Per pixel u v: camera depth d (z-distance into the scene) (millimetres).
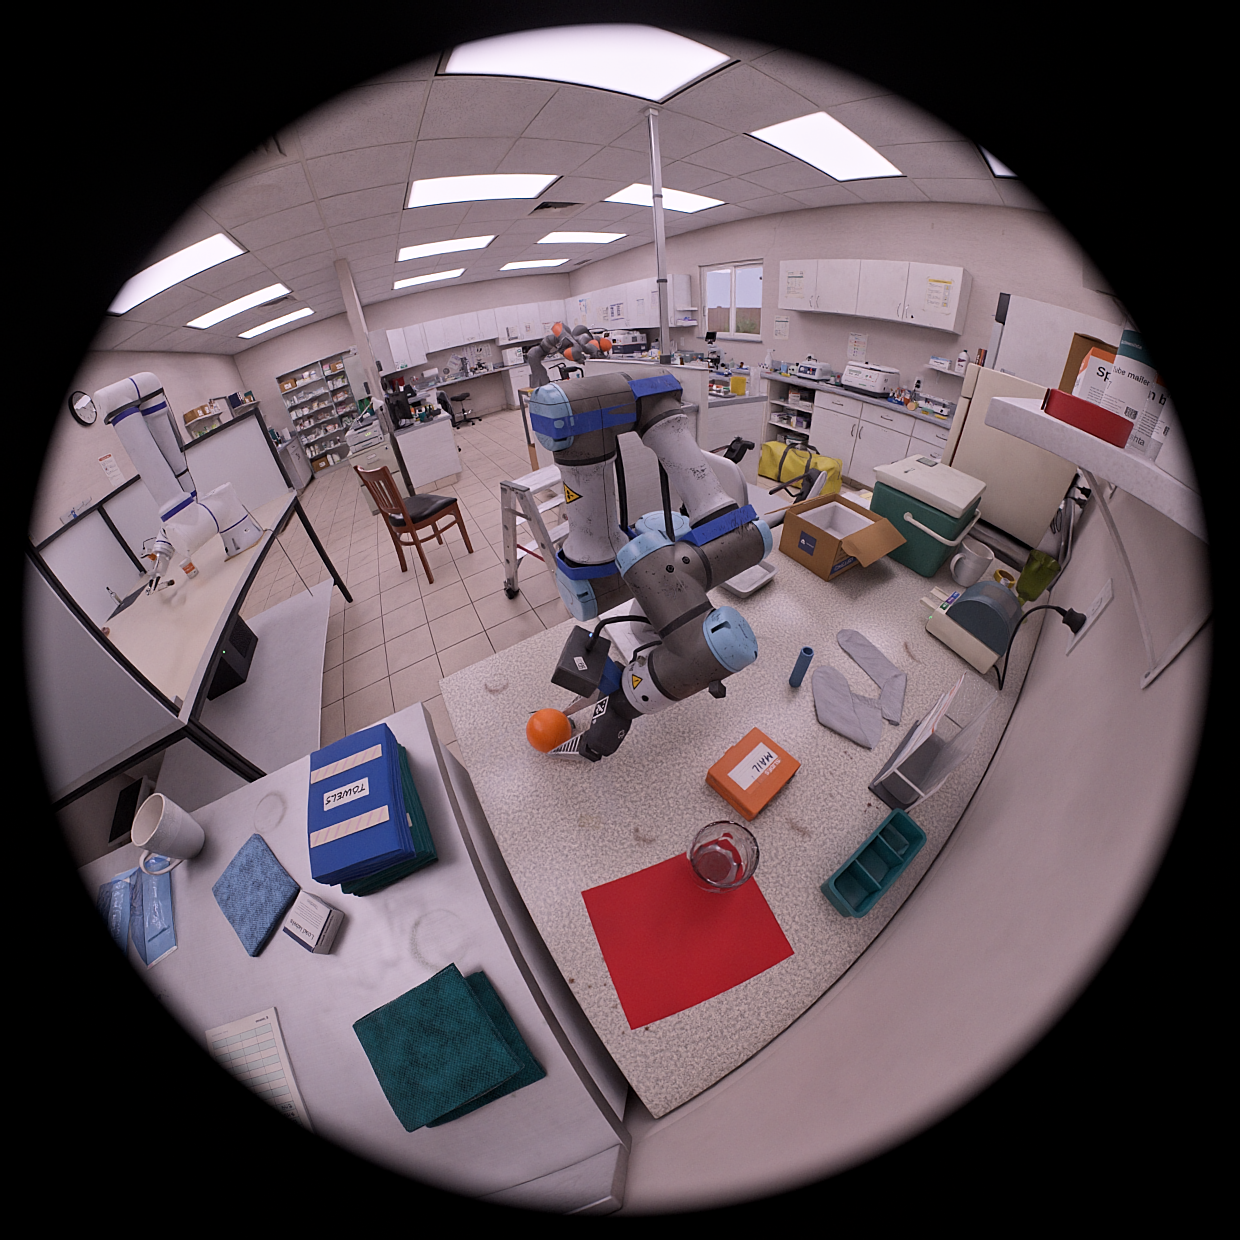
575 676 378
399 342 4889
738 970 300
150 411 682
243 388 3958
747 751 471
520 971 290
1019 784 281
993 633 492
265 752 1197
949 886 261
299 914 286
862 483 3020
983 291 1524
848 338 2749
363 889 334
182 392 2301
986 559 643
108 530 1062
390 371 4635
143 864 241
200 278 1194
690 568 359
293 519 4003
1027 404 165
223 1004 191
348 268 2420
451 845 395
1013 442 687
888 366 2575
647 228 3261
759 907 350
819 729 518
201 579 1063
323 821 337
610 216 2768
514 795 485
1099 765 157
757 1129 121
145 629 843
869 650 615
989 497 822
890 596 721
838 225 2105
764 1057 218
